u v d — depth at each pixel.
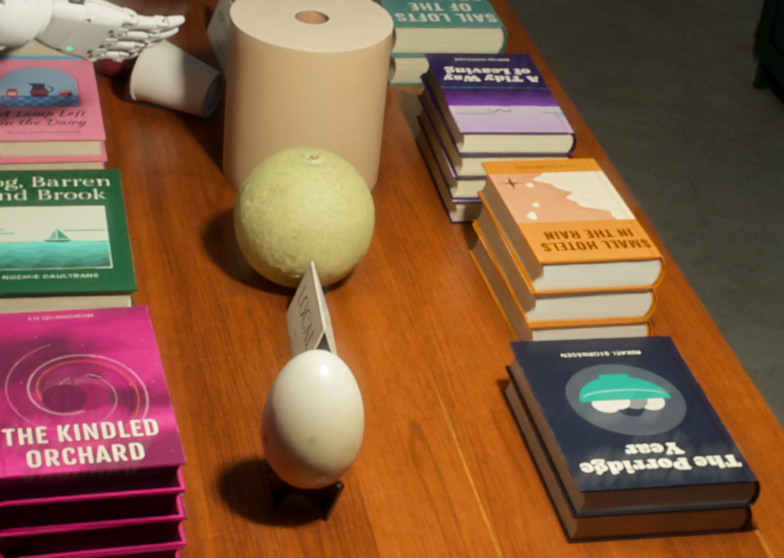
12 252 1.745
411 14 2.429
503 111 2.117
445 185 2.136
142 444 1.498
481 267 2.033
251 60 2.049
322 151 1.943
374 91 2.088
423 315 1.941
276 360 1.840
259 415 1.755
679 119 4.234
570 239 1.875
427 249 2.064
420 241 2.078
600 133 4.127
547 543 1.630
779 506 1.711
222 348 1.849
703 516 1.654
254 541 1.592
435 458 1.723
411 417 1.777
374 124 2.117
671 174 3.984
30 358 1.589
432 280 2.006
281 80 2.039
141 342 1.628
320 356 1.564
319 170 1.900
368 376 1.831
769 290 3.588
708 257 3.679
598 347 1.804
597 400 1.724
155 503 1.503
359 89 2.064
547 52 4.495
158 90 2.267
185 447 1.700
